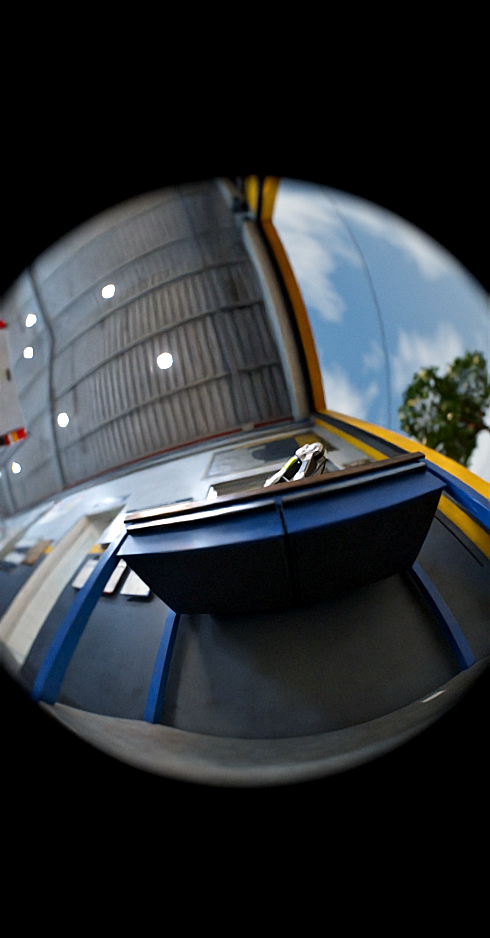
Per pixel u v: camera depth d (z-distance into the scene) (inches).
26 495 208.35
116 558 19.37
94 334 149.51
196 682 17.92
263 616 26.82
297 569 20.59
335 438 89.26
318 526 16.07
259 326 142.51
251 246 64.00
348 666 15.82
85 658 19.49
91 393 165.27
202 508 23.30
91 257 82.43
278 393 155.60
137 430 170.24
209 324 144.69
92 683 15.02
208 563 18.59
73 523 79.51
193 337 148.41
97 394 165.15
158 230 83.65
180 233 94.54
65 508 108.71
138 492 92.04
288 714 12.14
